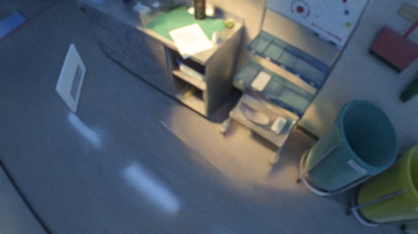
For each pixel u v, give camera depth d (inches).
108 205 71.07
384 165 45.16
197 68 76.12
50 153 78.78
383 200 53.25
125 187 74.49
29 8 131.03
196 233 68.15
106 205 71.01
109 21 73.17
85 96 92.09
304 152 82.33
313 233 67.78
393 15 36.34
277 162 80.34
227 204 72.98
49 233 62.58
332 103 66.49
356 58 50.23
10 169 74.05
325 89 64.57
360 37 45.45
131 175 76.65
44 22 120.65
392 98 49.76
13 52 107.60
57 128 84.23
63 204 69.72
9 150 78.03
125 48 81.28
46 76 97.77
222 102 91.99
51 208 68.49
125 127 85.52
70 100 83.72
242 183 76.52
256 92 86.76
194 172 78.03
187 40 61.45
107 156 79.60
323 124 75.74
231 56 72.65
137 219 69.47
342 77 57.38
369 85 52.71
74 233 65.17
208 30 63.77
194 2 60.53
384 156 51.13
